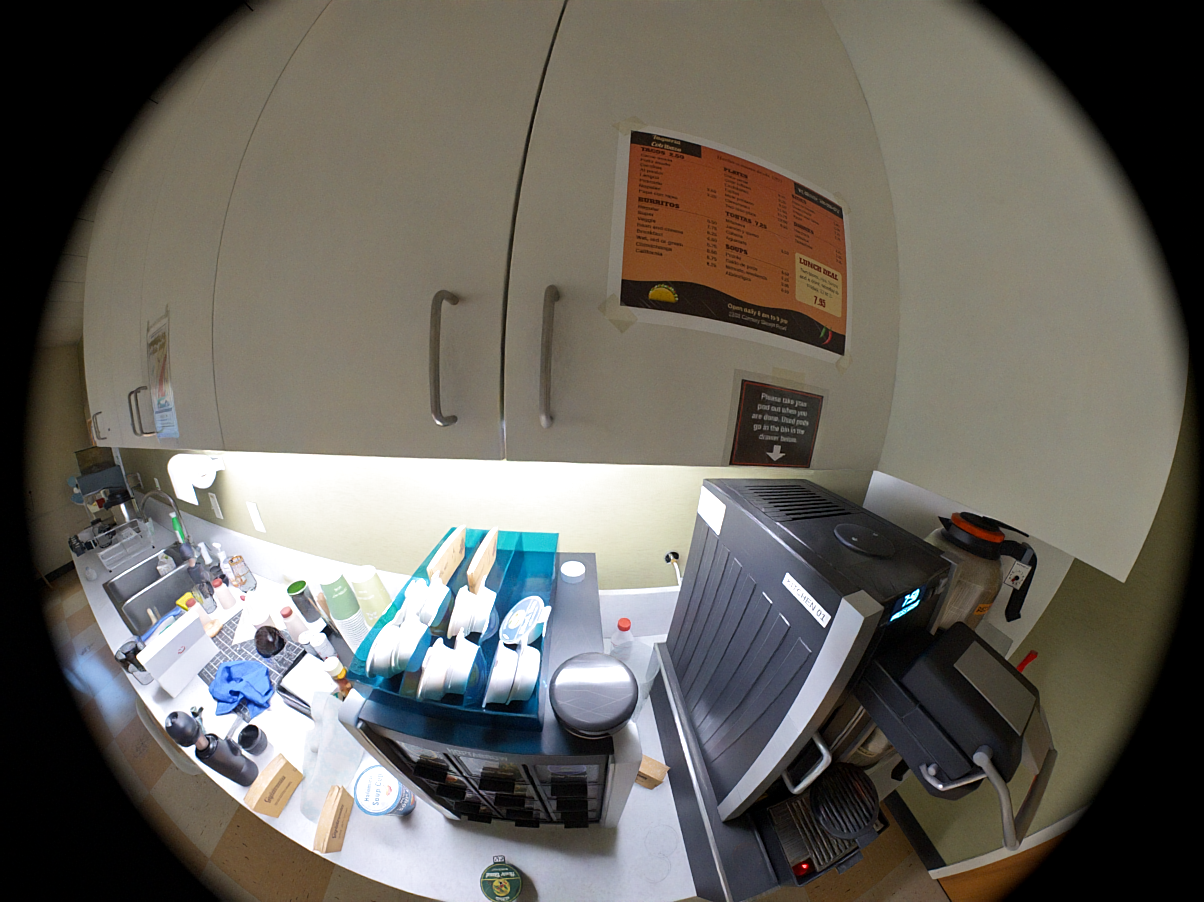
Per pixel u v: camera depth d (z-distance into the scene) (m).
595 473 0.552
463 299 0.176
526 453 0.218
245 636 0.293
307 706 0.253
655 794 0.279
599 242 0.174
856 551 0.193
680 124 0.139
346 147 0.097
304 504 0.488
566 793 0.164
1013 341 0.083
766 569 0.234
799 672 0.160
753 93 0.120
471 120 0.118
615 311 0.192
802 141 0.142
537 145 0.138
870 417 0.247
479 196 0.149
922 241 0.148
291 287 0.136
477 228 0.159
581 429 0.217
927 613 0.150
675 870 0.140
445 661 0.180
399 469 0.501
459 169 0.136
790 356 0.216
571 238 0.171
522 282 0.178
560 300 0.186
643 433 0.224
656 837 0.200
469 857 0.131
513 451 0.216
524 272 0.176
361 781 0.154
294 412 0.174
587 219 0.167
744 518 0.283
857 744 0.176
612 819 0.202
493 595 0.277
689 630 0.393
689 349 0.207
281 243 0.116
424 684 0.156
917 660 0.103
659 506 0.589
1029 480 0.080
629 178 0.157
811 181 0.160
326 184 0.108
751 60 0.098
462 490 0.531
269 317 0.138
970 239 0.091
